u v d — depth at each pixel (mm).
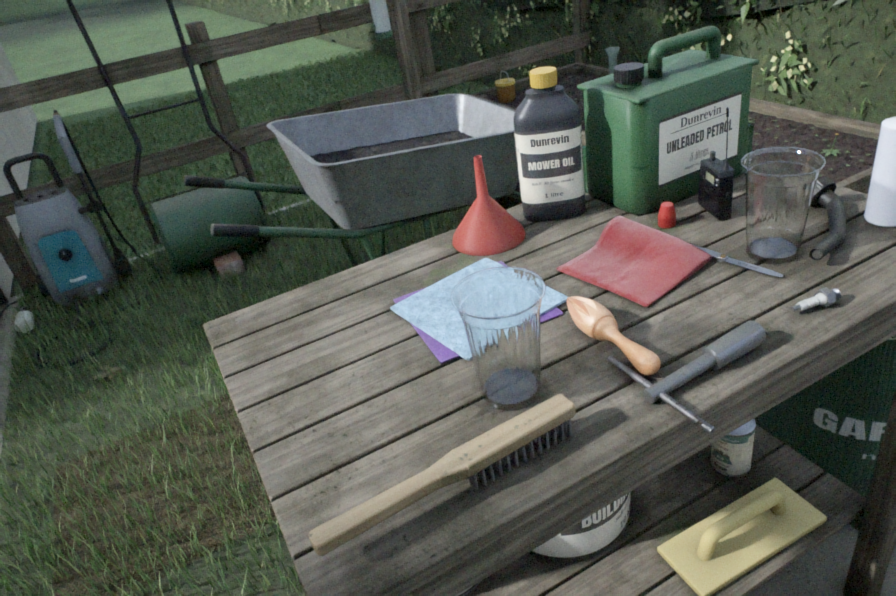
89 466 1878
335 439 721
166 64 2830
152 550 1590
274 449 722
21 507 1795
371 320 915
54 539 1673
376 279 1012
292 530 623
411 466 670
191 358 2276
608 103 1013
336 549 597
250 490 1714
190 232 2708
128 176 2936
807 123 2609
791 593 1281
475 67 3525
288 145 2102
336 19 3087
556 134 1015
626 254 941
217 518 1575
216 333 947
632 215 1066
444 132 2561
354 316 930
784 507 1147
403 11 2819
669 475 1283
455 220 2859
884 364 1174
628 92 991
